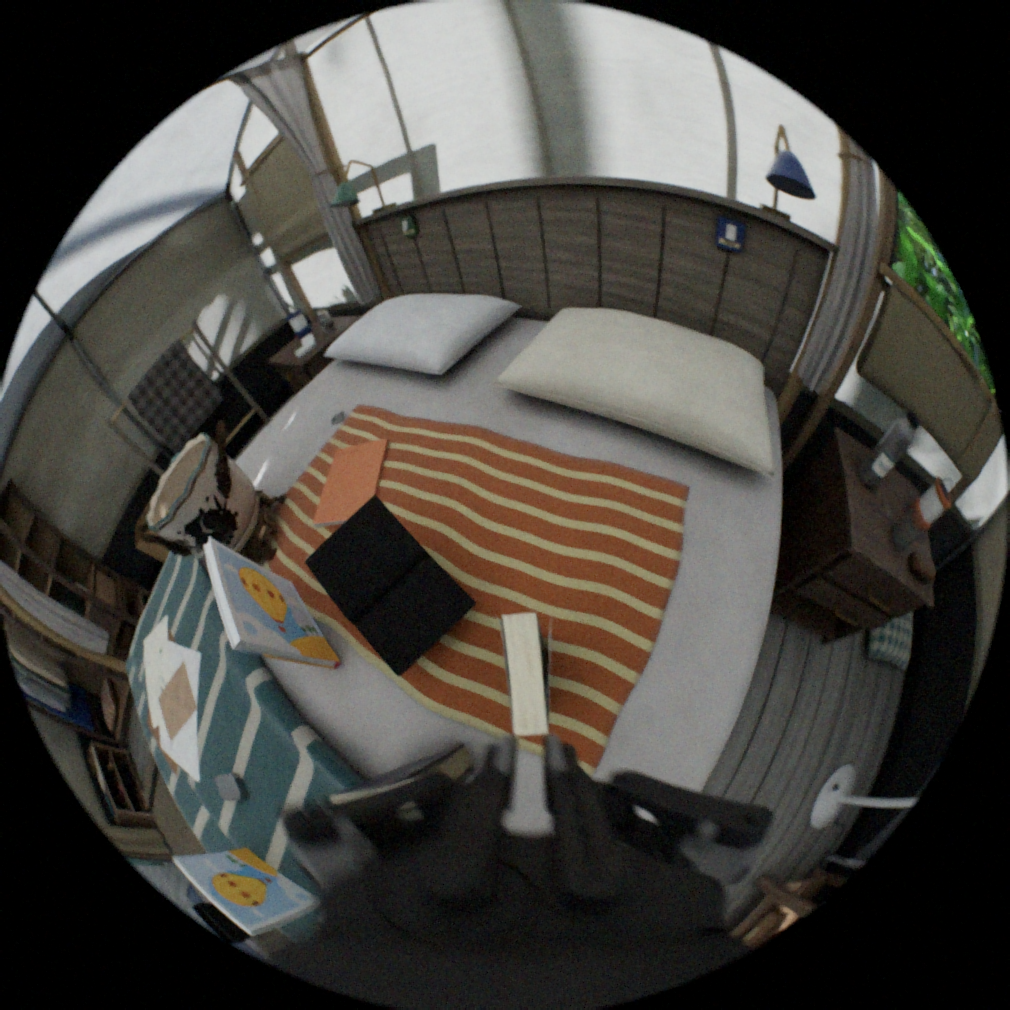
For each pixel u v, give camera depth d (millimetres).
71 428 522
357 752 360
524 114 362
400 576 411
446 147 525
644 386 496
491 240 732
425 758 342
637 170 420
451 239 778
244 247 1154
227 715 390
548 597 451
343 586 395
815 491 585
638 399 504
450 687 402
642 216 476
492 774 80
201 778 295
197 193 512
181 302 982
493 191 577
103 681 740
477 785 75
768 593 379
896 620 449
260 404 1911
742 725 632
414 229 771
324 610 495
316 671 439
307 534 593
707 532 454
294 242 1028
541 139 430
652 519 484
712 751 282
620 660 383
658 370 494
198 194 528
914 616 439
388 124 447
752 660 336
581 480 547
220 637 459
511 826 280
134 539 1192
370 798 60
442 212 691
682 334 540
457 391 746
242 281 1304
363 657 442
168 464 1367
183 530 388
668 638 386
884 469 329
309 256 1195
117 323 604
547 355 584
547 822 277
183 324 1079
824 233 226
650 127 280
